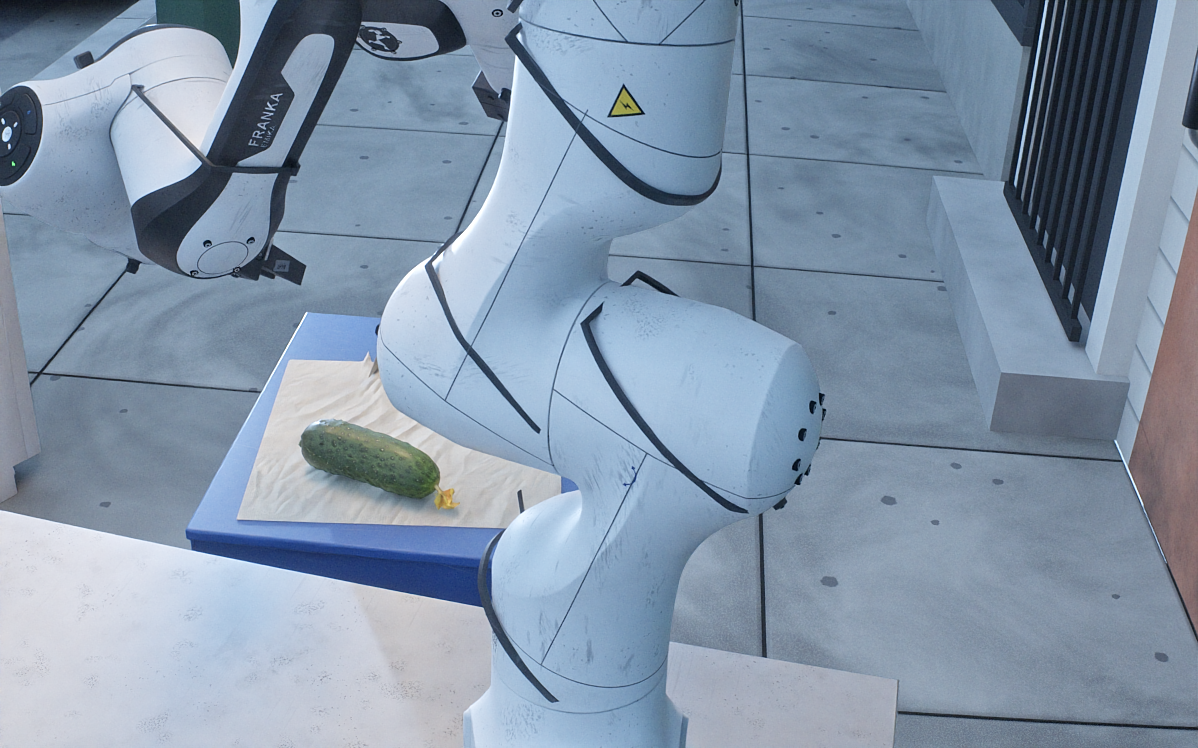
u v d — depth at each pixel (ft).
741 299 12.850
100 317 11.946
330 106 16.880
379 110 16.821
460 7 3.351
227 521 4.027
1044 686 8.437
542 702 2.719
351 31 2.727
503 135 16.265
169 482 9.859
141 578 3.717
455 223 14.009
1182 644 8.822
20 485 9.706
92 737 3.188
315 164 15.218
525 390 2.415
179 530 9.376
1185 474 9.411
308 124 2.869
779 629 8.825
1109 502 10.238
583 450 2.411
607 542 2.476
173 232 2.927
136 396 10.846
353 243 13.487
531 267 2.345
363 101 17.084
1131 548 9.738
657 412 2.331
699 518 2.425
